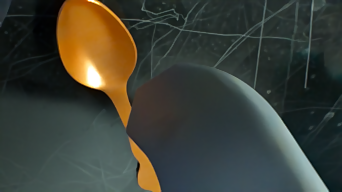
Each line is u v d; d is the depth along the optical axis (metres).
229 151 0.052
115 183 0.189
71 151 0.168
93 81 0.141
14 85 0.139
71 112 0.154
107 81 0.142
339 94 0.186
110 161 0.178
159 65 0.149
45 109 0.150
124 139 0.171
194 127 0.062
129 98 0.156
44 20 0.126
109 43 0.136
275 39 0.155
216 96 0.066
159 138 0.067
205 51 0.150
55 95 0.147
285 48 0.159
